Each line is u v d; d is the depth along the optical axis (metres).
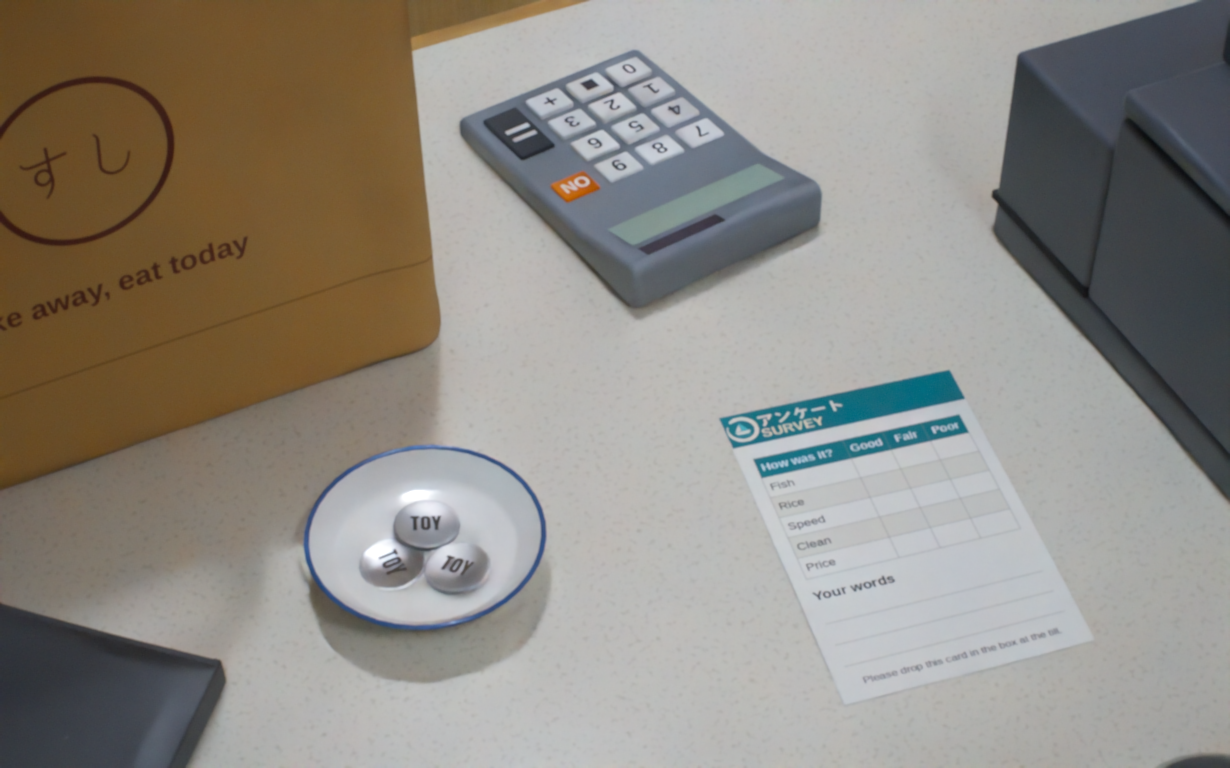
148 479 0.824
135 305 0.793
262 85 0.758
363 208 0.814
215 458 0.832
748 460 0.829
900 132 0.976
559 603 0.780
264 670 0.757
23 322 0.774
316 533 0.780
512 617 0.775
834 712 0.743
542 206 0.925
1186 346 0.806
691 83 1.003
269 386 0.845
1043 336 0.879
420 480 0.807
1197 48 0.859
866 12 1.045
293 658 0.761
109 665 0.735
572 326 0.884
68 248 0.763
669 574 0.789
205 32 0.732
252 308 0.819
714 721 0.741
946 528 0.803
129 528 0.806
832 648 0.763
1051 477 0.822
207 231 0.788
